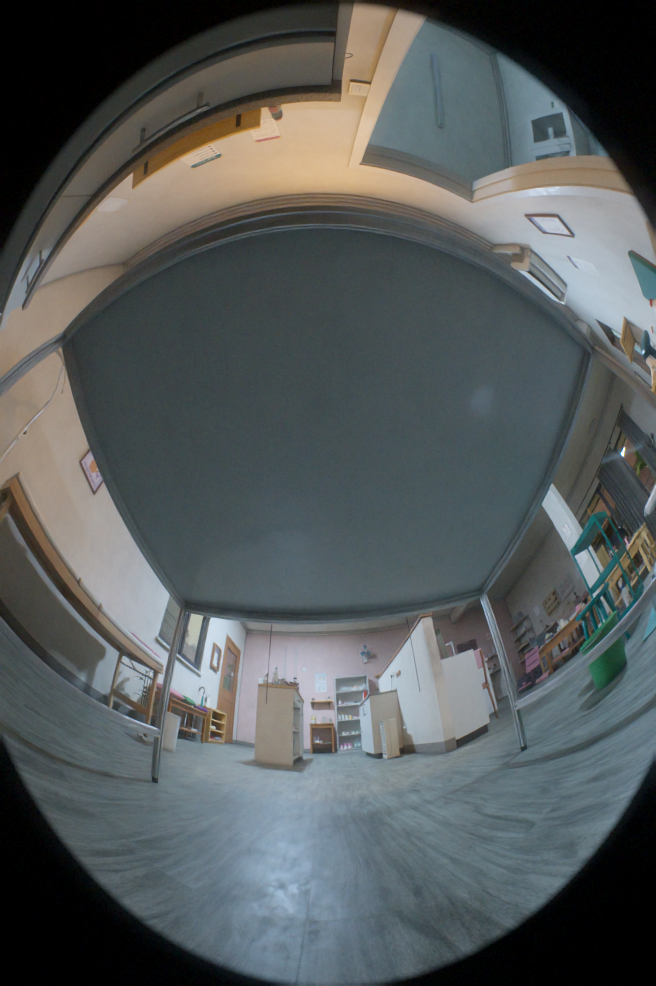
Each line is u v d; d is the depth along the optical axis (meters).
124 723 0.344
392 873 0.148
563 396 0.416
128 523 0.574
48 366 0.553
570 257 0.545
